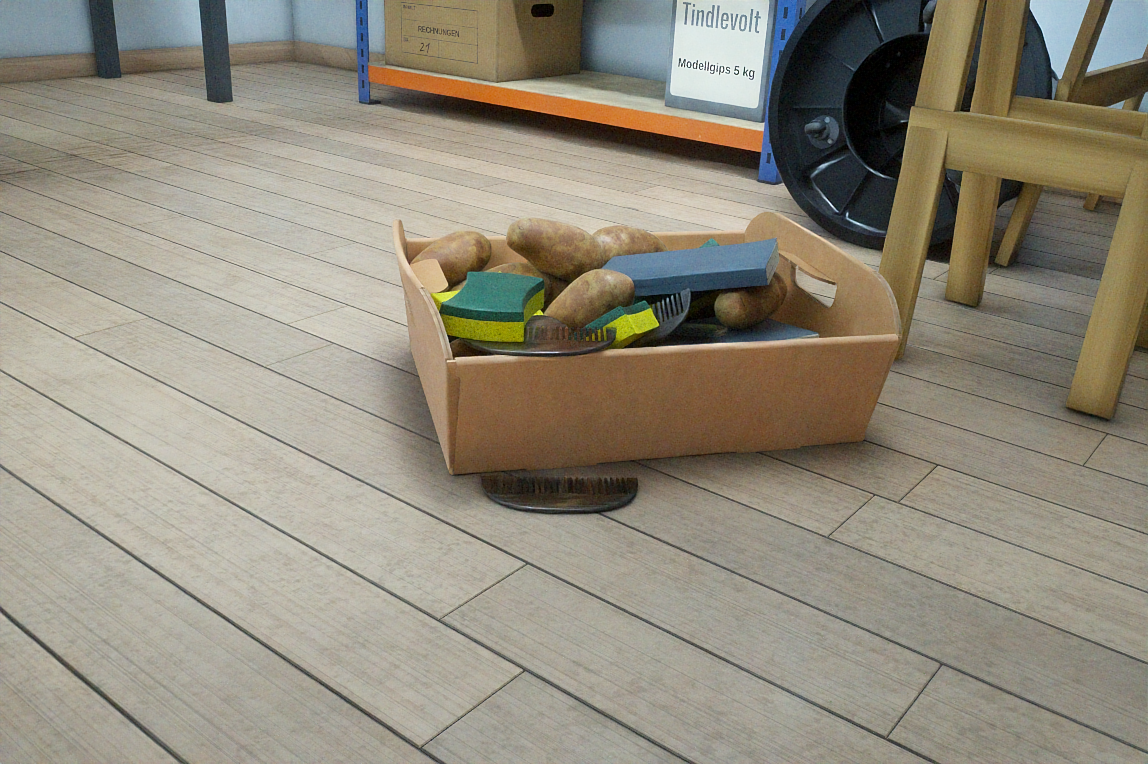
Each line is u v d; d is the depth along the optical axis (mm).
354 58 3262
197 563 775
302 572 771
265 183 1862
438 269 1002
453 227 1653
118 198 1721
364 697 650
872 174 1697
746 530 855
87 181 1816
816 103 1740
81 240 1498
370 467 922
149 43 3048
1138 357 1265
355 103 2696
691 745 626
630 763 610
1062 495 935
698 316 1154
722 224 1749
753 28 2055
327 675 668
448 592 756
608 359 875
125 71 3003
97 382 1058
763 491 916
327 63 3345
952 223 1565
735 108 2130
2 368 1078
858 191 1713
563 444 922
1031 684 692
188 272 1389
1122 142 1031
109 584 745
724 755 619
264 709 636
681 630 728
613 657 698
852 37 1690
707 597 766
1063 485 952
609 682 675
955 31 1112
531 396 880
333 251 1506
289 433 975
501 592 760
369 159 2084
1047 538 865
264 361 1127
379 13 3157
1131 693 688
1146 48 1835
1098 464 995
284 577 764
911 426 1054
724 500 898
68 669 660
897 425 1054
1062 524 887
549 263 1092
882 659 709
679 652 706
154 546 792
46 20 2804
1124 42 1973
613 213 1781
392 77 2603
